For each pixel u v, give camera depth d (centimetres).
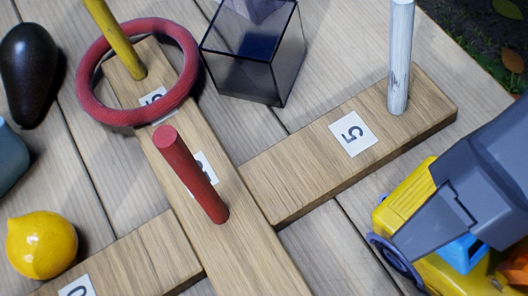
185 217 49.6
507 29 144.7
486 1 150.2
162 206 53.1
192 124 54.3
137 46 60.6
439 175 26.8
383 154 48.9
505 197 24.8
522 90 135.6
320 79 56.6
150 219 52.6
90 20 67.0
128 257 48.8
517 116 25.5
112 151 57.2
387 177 50.1
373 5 59.9
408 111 50.4
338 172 48.9
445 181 26.4
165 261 47.9
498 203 24.8
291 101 56.0
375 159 48.8
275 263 46.0
